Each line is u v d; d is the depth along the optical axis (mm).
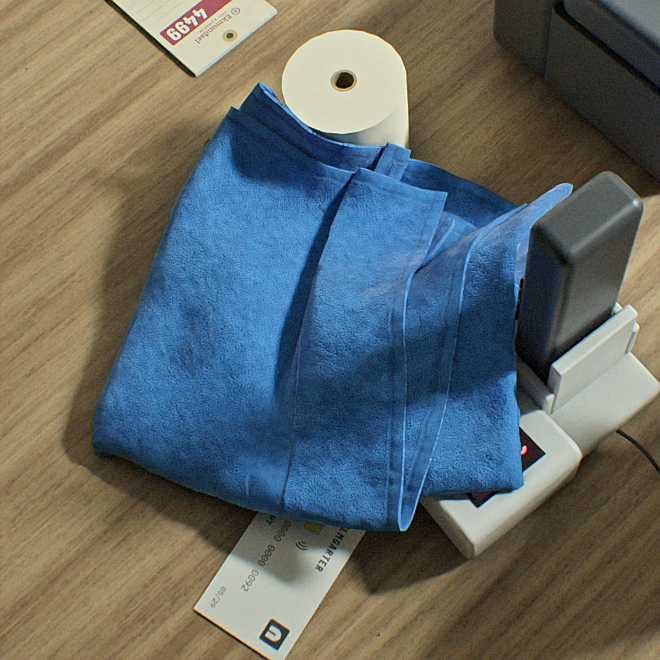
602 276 542
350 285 654
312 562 621
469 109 746
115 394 650
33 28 800
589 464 637
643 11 631
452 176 712
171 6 796
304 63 684
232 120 686
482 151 731
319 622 608
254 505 616
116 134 755
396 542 624
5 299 706
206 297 658
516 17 715
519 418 603
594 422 631
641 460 635
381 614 608
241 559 624
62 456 658
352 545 624
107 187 737
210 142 692
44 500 647
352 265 667
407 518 588
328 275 659
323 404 624
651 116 665
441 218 687
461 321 612
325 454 614
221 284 660
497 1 722
